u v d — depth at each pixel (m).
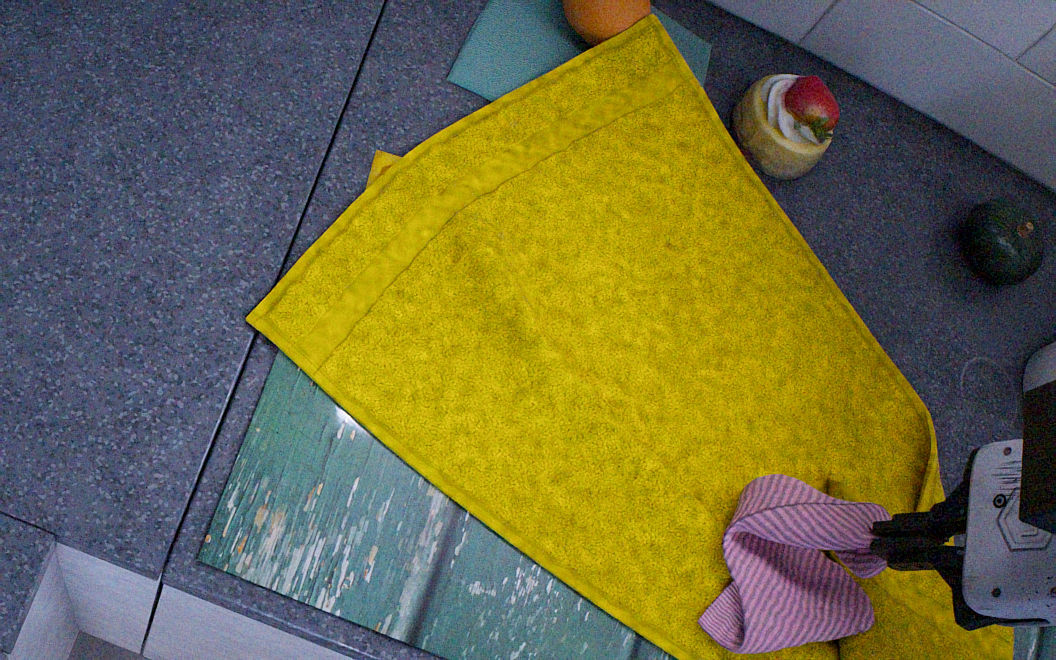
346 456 0.682
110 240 0.714
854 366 0.696
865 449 0.683
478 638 0.659
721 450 0.679
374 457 0.682
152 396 0.692
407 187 0.719
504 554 0.669
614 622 0.660
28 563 0.671
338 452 0.682
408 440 0.679
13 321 0.703
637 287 0.705
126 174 0.724
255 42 0.747
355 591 0.664
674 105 0.716
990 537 0.490
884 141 0.741
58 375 0.695
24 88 0.739
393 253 0.708
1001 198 0.734
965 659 0.631
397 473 0.679
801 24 0.732
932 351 0.704
